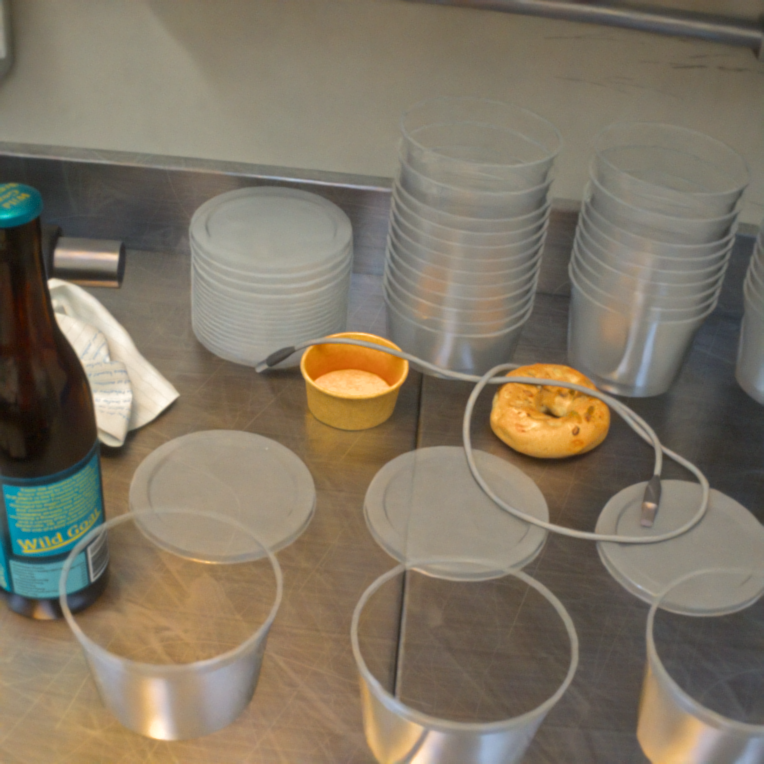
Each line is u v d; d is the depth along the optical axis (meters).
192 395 0.835
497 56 0.882
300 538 0.732
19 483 0.591
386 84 0.903
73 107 0.933
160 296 0.930
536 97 0.899
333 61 0.895
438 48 0.882
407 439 0.816
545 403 0.840
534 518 0.746
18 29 0.894
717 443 0.841
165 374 0.851
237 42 0.891
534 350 0.914
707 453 0.831
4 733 0.593
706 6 0.842
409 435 0.820
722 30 0.831
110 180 0.948
